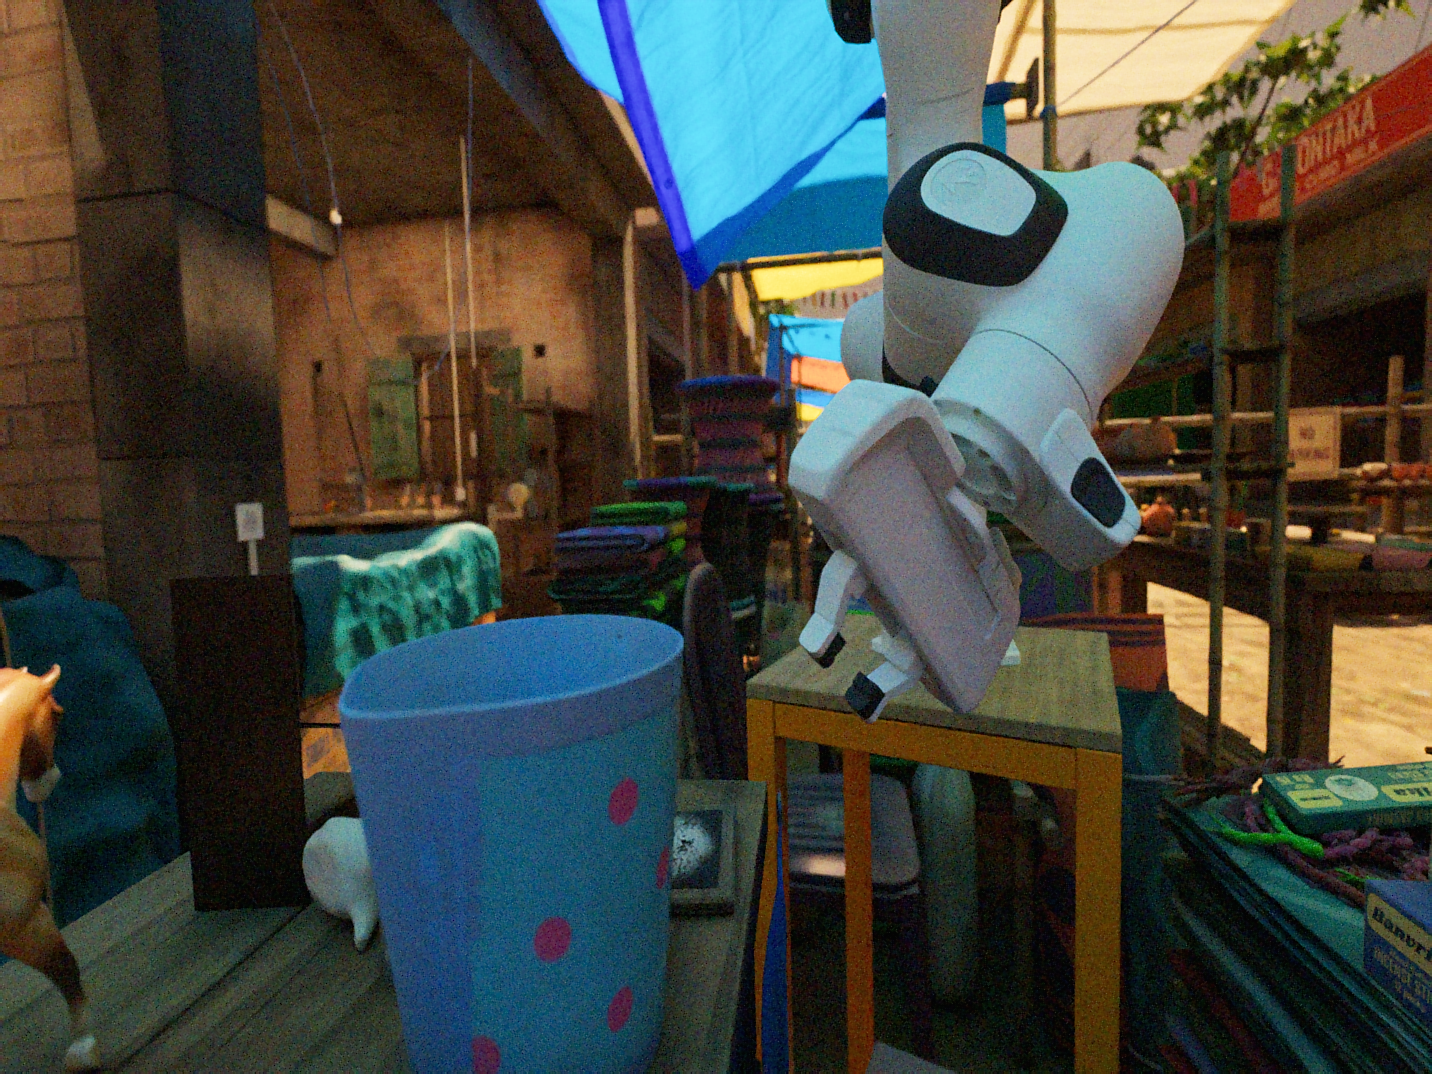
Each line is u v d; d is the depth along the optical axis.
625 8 1.506
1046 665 0.774
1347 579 1.455
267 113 4.246
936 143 0.549
